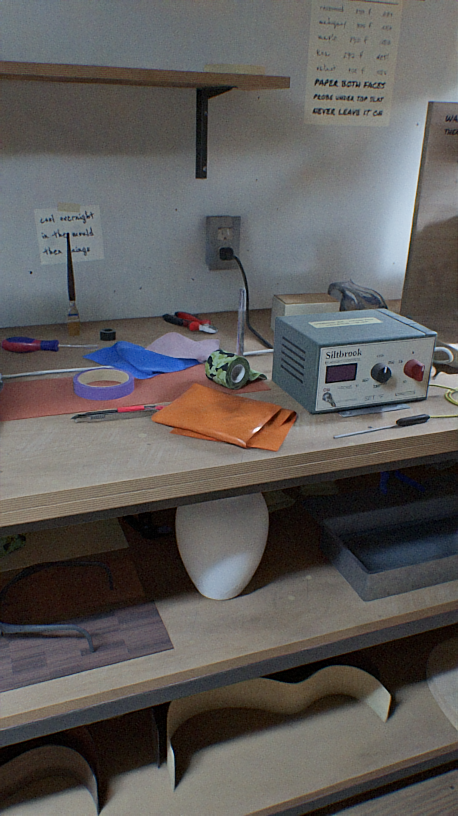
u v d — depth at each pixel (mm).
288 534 1356
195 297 1518
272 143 1444
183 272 1485
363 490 1522
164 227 1431
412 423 989
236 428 909
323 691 1455
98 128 1310
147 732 1362
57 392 1064
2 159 1271
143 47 1283
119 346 1221
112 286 1440
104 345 1291
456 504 1403
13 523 786
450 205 1343
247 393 1088
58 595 1161
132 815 1200
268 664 1075
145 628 1093
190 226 1450
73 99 1275
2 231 1320
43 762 1246
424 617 1172
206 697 1400
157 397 1057
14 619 1103
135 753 1316
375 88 1478
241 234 1499
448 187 1325
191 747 1332
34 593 1164
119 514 866
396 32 1446
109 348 1245
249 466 877
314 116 1453
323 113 1458
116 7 1241
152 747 1330
